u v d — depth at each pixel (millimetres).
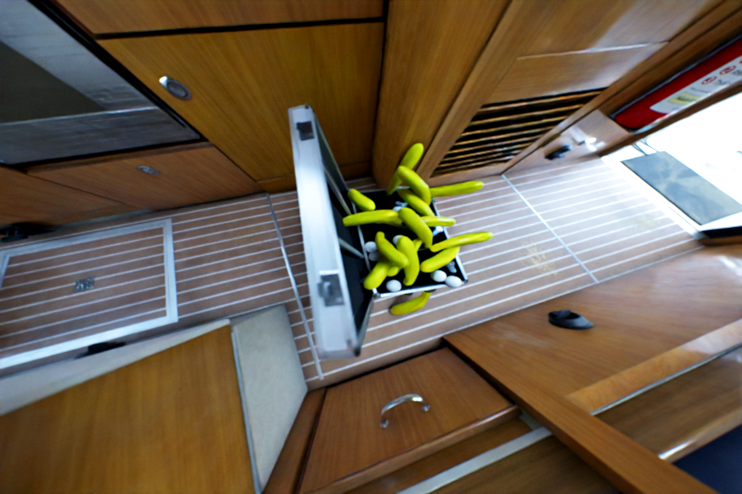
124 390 178
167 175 492
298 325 538
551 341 388
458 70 270
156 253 600
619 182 814
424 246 476
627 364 286
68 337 501
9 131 305
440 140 433
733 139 970
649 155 883
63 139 337
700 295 410
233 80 322
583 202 762
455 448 257
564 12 235
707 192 808
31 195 444
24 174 390
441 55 243
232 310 545
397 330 545
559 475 203
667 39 320
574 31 263
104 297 543
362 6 274
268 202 692
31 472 123
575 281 629
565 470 205
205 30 263
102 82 276
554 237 691
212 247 615
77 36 236
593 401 260
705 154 913
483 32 229
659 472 167
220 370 280
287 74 334
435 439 265
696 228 733
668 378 276
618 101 465
